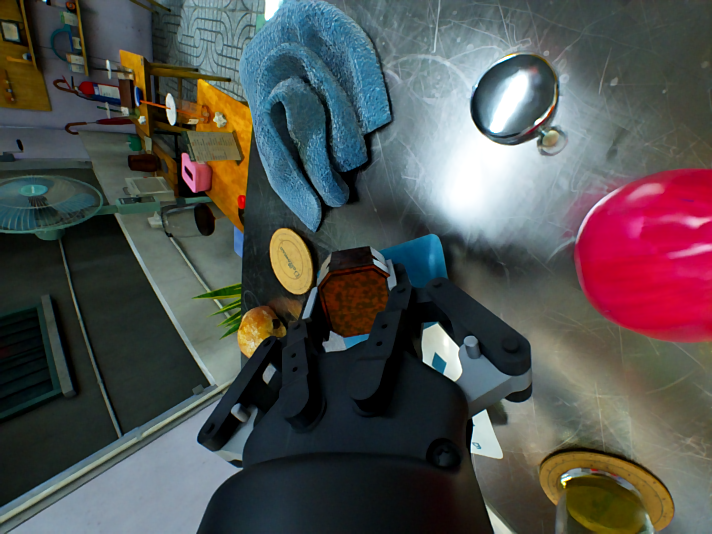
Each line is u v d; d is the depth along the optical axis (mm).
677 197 73
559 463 177
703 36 85
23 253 1734
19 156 1414
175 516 539
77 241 2055
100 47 1839
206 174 880
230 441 91
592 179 126
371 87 178
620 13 99
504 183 155
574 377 159
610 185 122
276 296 372
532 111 125
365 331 155
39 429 1040
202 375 1617
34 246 1826
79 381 1281
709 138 94
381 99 179
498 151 151
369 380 74
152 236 1313
